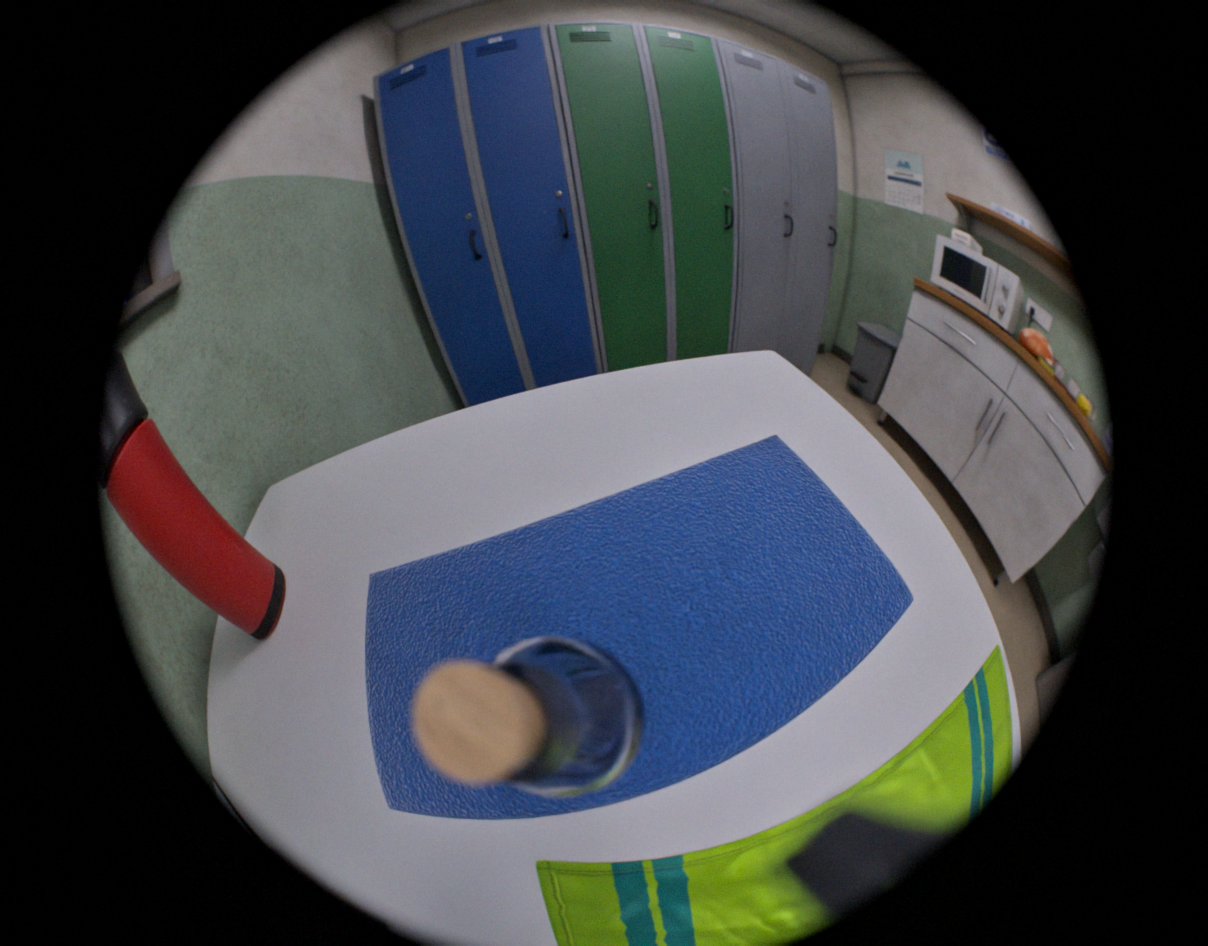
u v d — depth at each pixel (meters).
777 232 0.810
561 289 0.904
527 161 0.555
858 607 0.099
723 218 0.774
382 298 0.633
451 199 0.584
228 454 0.172
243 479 0.201
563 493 0.180
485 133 0.443
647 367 0.279
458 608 0.130
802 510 0.144
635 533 0.151
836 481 0.156
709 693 0.092
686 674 0.099
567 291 0.913
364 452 0.251
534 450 0.212
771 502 0.152
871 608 0.096
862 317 1.372
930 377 0.734
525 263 0.811
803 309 1.078
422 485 0.201
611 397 0.247
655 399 0.238
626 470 0.187
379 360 0.633
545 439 0.219
